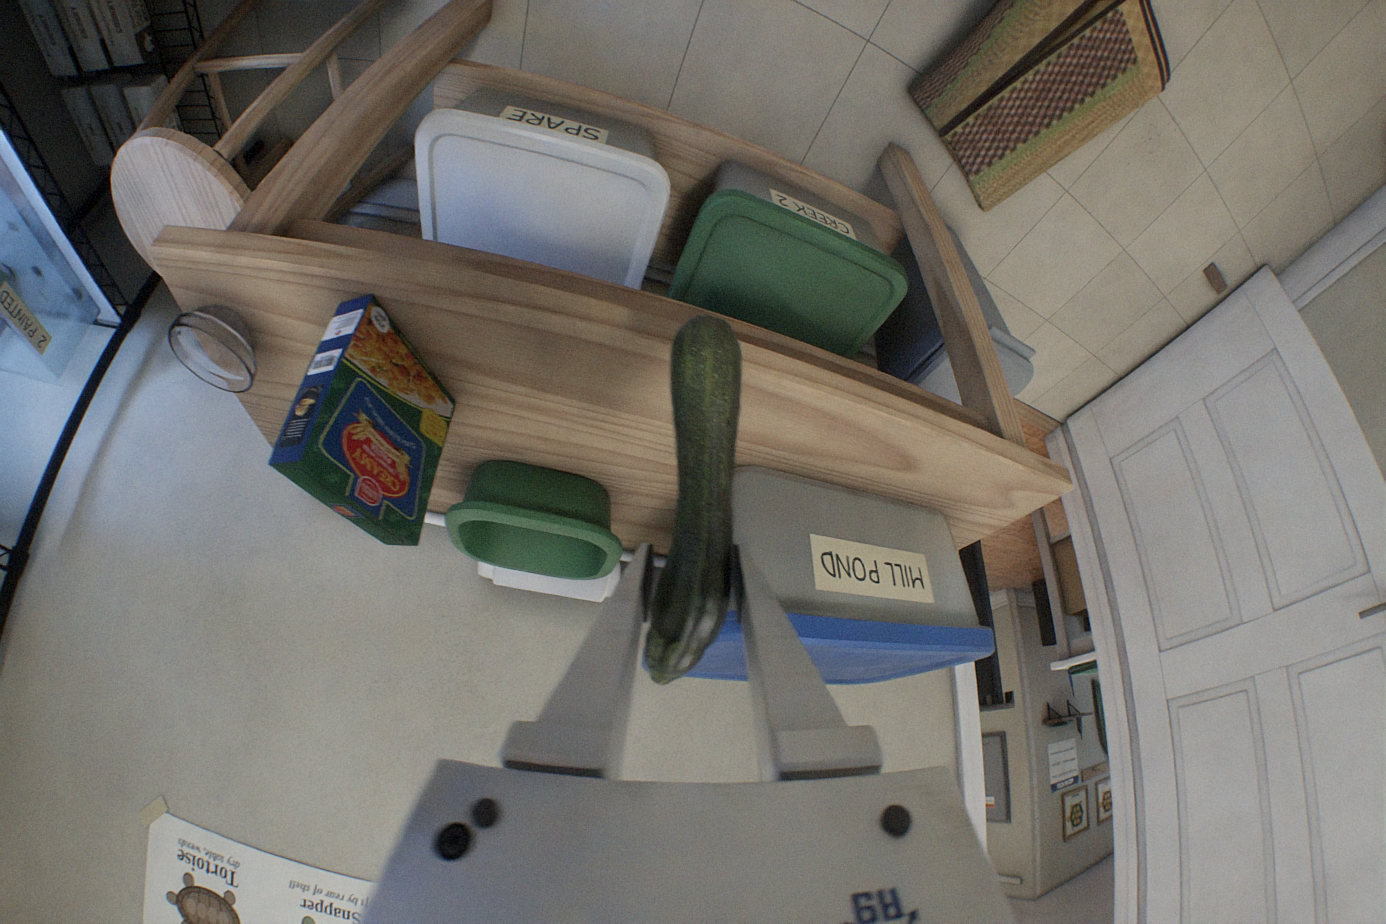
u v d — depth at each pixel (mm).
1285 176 550
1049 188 837
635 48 724
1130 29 480
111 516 483
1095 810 2881
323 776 500
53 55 313
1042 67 604
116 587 454
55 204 482
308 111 751
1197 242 810
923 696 852
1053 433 1617
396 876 65
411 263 306
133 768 379
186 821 390
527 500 479
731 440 224
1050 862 2560
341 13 596
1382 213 418
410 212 903
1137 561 1173
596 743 103
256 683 509
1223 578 877
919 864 69
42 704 330
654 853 75
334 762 513
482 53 715
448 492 578
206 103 659
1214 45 433
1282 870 476
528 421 437
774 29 680
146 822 358
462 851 72
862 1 615
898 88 738
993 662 1939
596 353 356
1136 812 974
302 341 339
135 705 413
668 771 661
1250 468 827
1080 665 1651
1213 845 684
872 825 78
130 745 389
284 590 572
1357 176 431
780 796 86
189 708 453
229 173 419
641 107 658
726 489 210
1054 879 2509
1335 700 485
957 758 819
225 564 548
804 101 791
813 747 101
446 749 576
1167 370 1122
